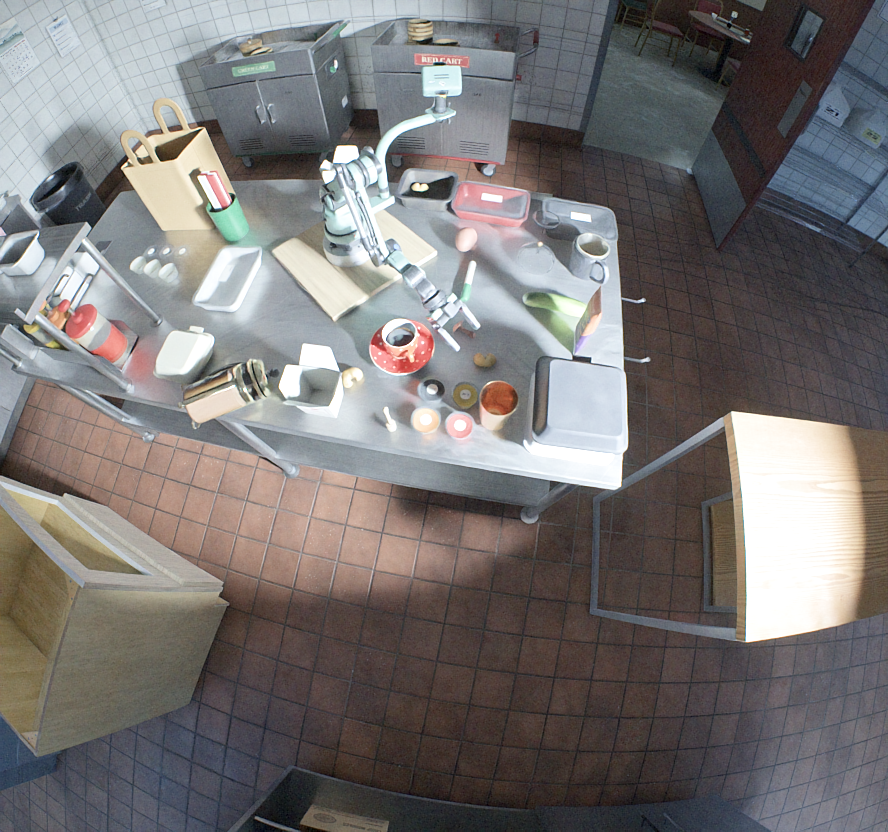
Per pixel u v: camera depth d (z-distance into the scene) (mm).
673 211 2414
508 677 1450
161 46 2039
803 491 728
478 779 1285
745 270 2227
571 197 2432
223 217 1077
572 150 2653
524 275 1095
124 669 957
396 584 1600
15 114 1492
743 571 684
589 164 2587
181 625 1245
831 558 666
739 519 730
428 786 1276
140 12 1712
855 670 1287
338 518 1703
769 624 628
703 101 3203
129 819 1093
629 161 2625
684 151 2736
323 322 1045
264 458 1804
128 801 1137
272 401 964
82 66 1826
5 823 895
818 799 1025
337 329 1036
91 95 2058
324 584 1599
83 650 781
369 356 1004
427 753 1334
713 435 887
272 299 1080
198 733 1328
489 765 1309
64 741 680
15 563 1086
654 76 3367
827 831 919
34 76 1477
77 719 743
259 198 1256
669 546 1624
